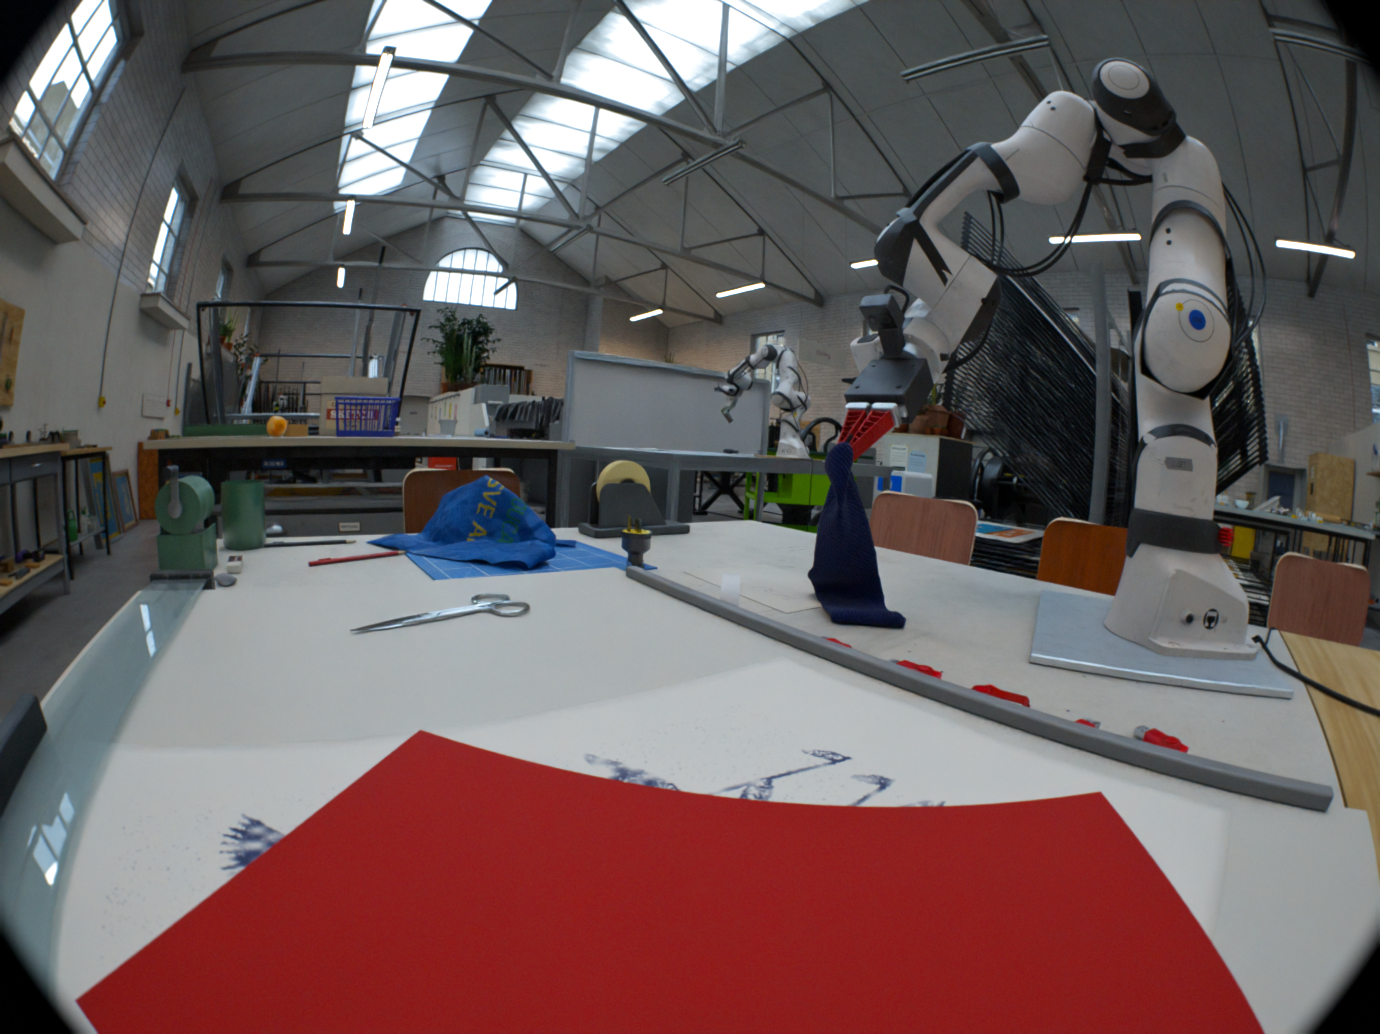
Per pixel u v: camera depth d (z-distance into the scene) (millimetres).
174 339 4448
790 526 5582
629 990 94
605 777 201
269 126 4298
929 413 5368
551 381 16887
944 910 119
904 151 7496
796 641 366
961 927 110
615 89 8033
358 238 11488
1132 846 123
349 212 6474
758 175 9729
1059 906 107
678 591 473
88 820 67
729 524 1269
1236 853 92
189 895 72
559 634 365
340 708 216
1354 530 1438
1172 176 355
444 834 143
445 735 214
